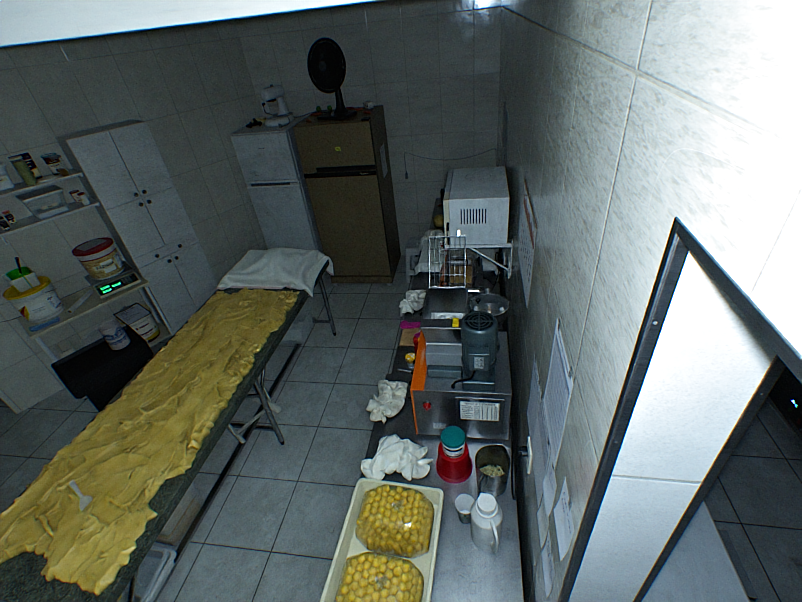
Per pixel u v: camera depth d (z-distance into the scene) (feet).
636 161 1.611
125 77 11.416
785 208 0.830
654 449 1.875
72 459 6.959
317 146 12.628
